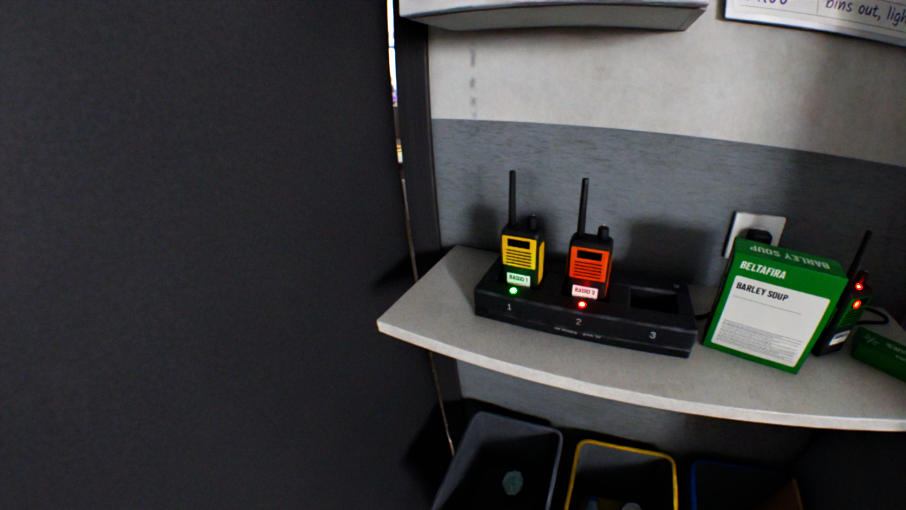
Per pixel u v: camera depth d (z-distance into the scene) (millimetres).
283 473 362
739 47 376
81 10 138
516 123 517
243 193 318
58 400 132
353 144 487
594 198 520
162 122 222
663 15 320
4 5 87
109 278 185
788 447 570
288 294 390
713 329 366
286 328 387
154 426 209
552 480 598
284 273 382
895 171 347
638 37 416
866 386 279
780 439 569
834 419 254
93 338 168
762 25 356
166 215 235
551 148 513
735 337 351
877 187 364
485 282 440
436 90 541
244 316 325
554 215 553
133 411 192
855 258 297
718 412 297
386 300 613
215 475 263
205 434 261
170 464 216
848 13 300
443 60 517
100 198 177
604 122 473
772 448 584
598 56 442
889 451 331
